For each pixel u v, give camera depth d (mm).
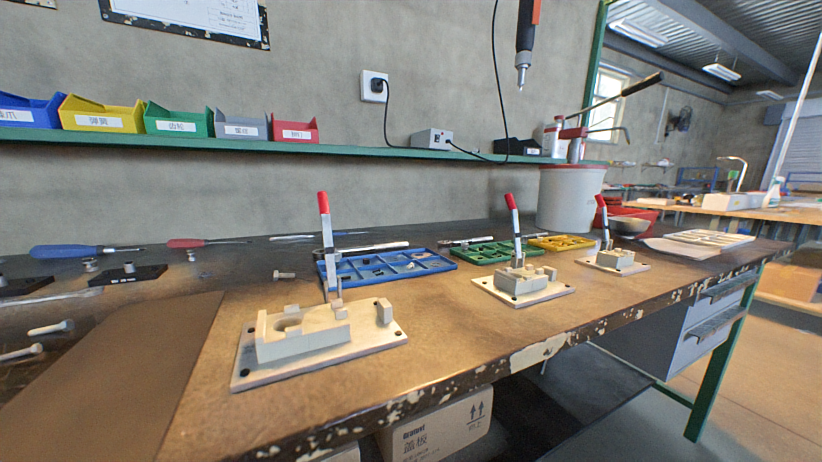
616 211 1222
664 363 727
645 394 1294
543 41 1137
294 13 738
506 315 380
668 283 504
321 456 634
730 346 945
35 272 507
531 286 439
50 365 269
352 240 784
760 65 5796
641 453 1017
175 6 628
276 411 223
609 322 387
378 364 280
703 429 1116
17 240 608
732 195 2041
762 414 1190
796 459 998
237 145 613
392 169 970
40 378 246
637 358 785
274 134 640
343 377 261
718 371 977
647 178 7132
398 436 713
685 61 6332
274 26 725
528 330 345
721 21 4620
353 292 446
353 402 233
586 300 430
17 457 178
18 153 580
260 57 728
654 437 1080
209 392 241
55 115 495
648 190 5804
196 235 757
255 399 234
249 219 806
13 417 207
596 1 1217
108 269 529
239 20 685
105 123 512
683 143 7570
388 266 550
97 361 269
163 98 662
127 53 617
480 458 824
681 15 4070
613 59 5454
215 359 283
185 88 675
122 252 637
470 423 840
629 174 6699
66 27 569
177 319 348
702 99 7477
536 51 1133
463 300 423
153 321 342
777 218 1803
